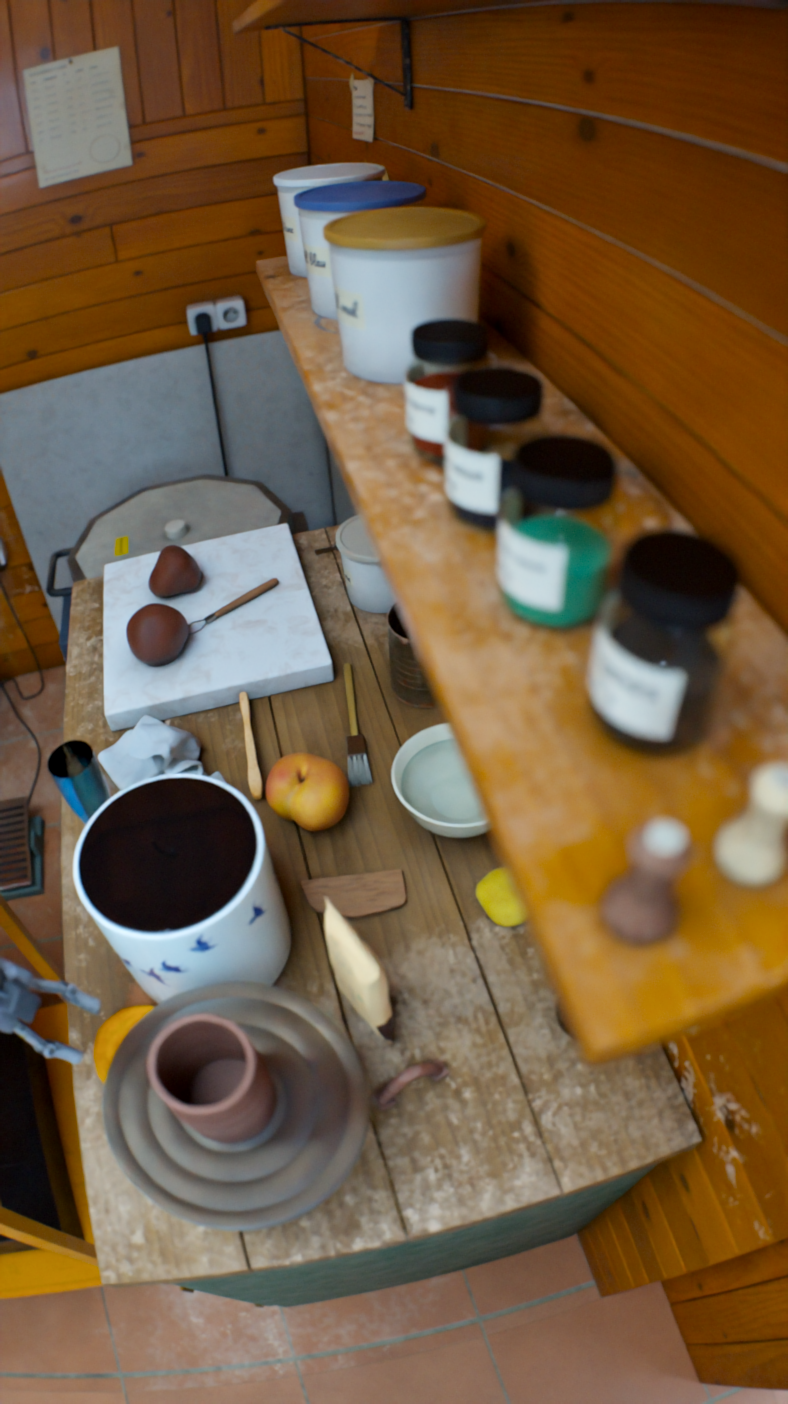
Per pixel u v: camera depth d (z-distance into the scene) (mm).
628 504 525
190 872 672
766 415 401
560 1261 1184
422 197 721
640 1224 865
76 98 1276
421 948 806
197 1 1197
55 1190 1072
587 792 362
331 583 1225
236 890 660
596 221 511
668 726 354
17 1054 1232
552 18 451
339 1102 587
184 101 1363
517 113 566
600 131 460
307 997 769
